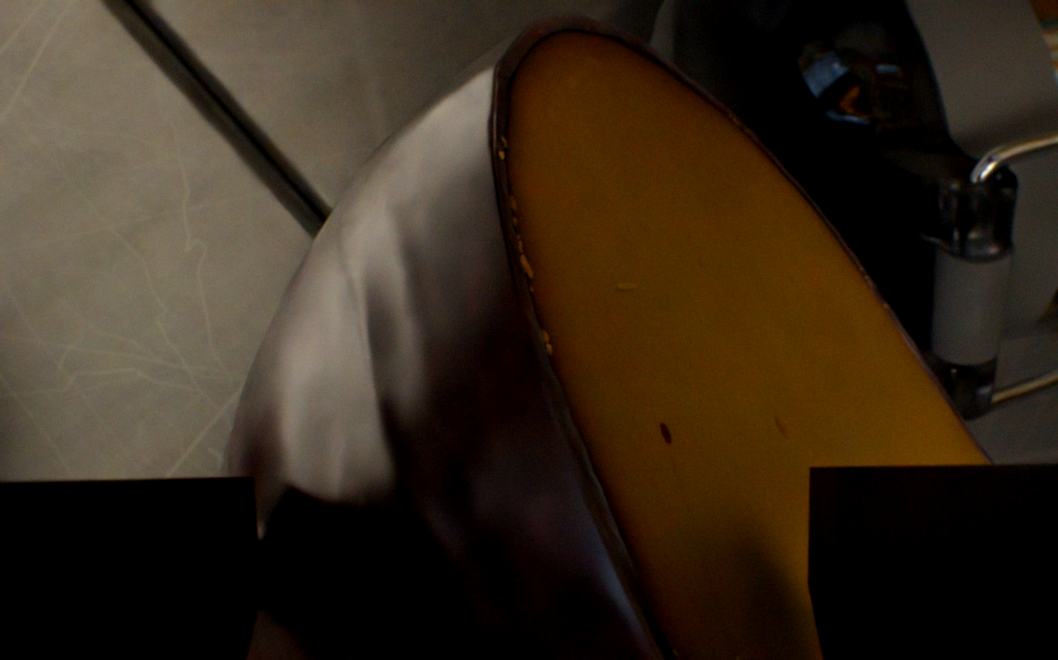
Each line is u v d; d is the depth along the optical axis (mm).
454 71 378
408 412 142
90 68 358
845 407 199
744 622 144
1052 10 322
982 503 109
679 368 162
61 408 399
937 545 118
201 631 137
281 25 362
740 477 160
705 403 162
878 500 129
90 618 117
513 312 140
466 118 159
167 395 404
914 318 341
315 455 151
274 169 382
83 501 115
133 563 123
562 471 133
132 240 381
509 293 141
